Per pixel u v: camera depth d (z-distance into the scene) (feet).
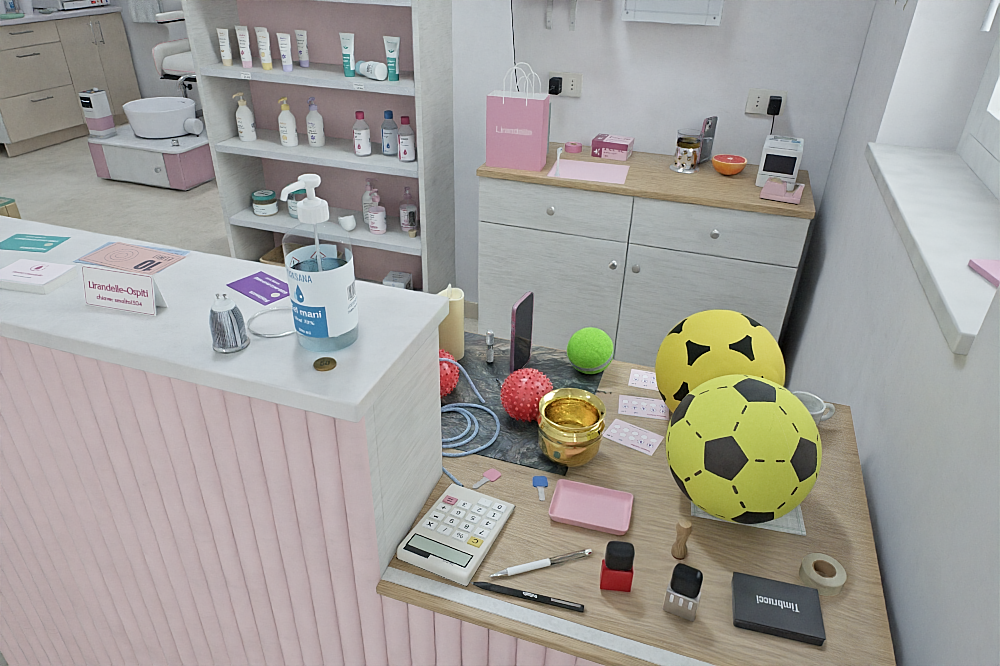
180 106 14.708
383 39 8.111
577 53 7.525
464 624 2.712
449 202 8.727
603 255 7.115
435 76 7.632
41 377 2.830
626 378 4.081
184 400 2.590
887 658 2.539
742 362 3.287
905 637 2.911
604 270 7.193
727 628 2.633
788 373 7.471
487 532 2.946
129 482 3.002
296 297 2.369
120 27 17.392
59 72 16.050
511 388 3.565
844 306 5.318
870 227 4.956
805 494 2.838
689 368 3.370
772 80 7.037
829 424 3.742
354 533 2.649
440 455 3.250
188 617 3.418
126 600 3.586
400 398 2.652
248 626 3.275
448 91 8.054
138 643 3.762
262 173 9.575
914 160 4.922
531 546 2.960
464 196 8.813
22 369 2.837
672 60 7.250
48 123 16.020
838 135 7.086
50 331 2.565
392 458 2.685
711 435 2.806
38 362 2.777
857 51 6.678
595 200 6.855
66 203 13.145
